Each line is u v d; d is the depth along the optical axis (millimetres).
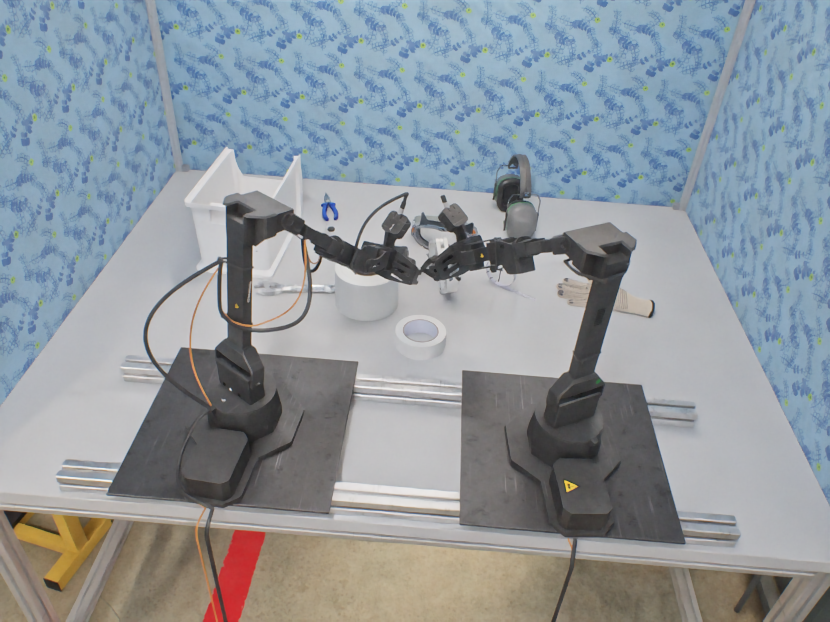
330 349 1562
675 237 2034
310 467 1239
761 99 1707
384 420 1401
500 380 1445
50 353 1502
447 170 2150
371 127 2078
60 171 1524
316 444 1282
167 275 1749
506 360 1565
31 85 1394
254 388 1222
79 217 1621
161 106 2038
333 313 1665
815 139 1445
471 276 1819
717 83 1938
